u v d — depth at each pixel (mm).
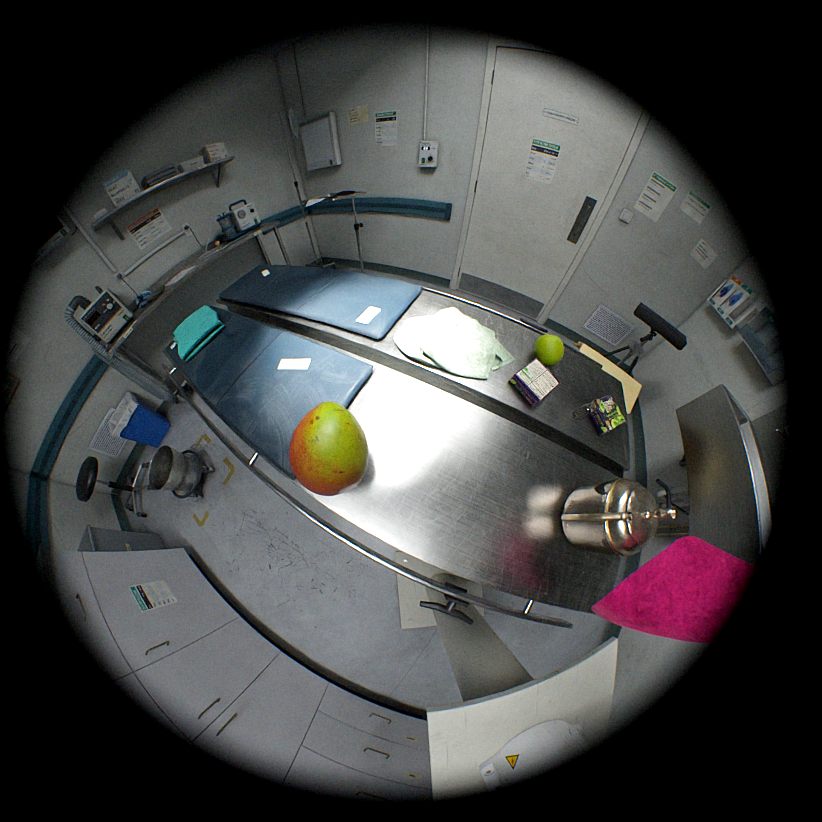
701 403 379
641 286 813
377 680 544
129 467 1002
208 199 787
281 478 1078
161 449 813
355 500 273
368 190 1306
